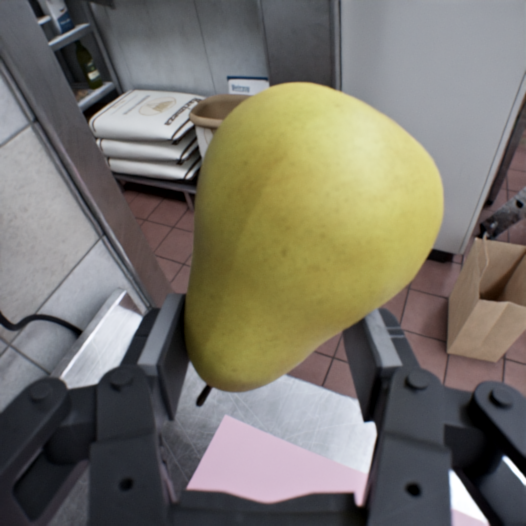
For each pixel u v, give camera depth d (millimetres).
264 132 73
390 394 76
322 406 347
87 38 1913
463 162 1121
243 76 1602
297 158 68
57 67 283
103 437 67
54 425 73
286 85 82
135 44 1815
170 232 1894
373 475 60
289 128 71
